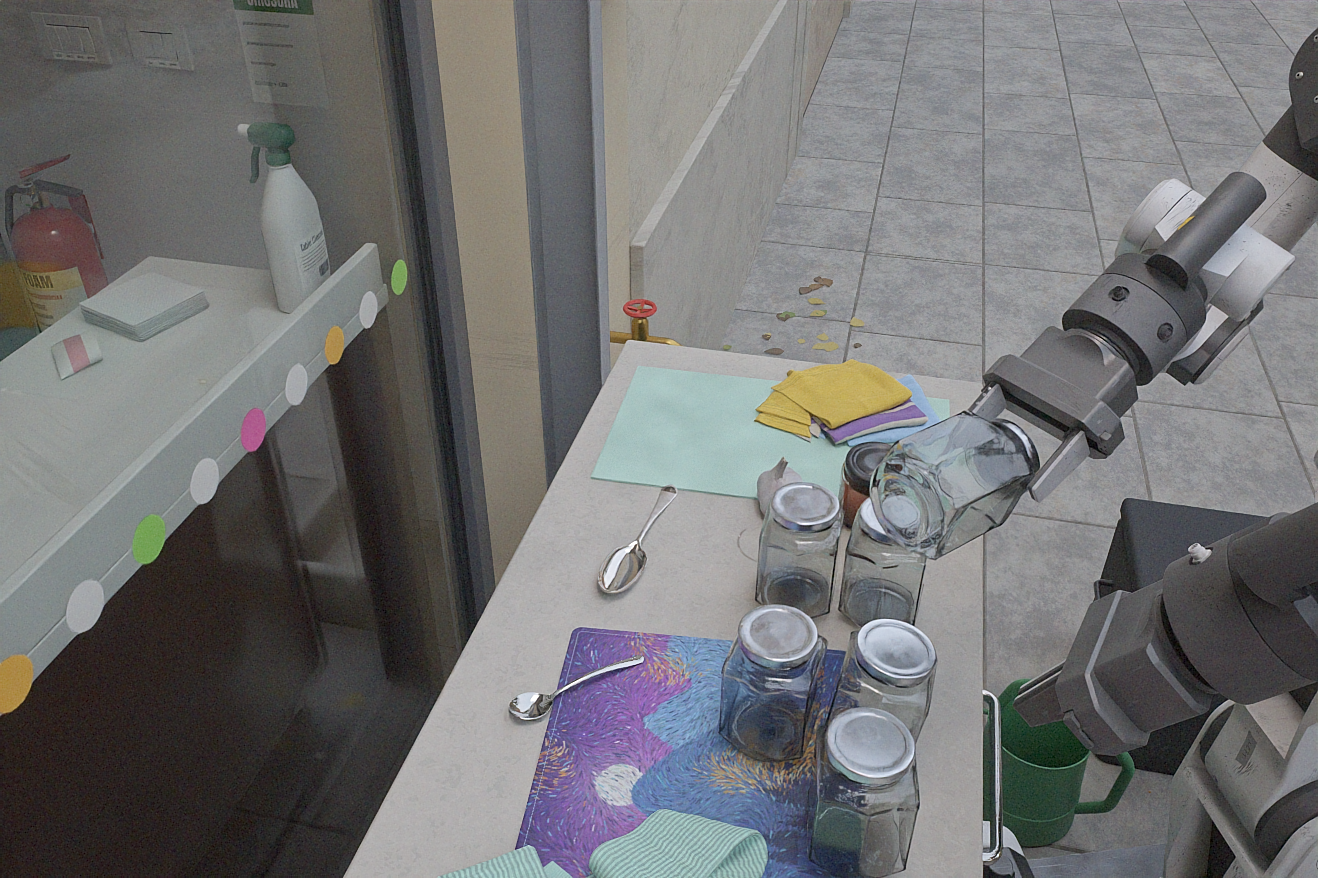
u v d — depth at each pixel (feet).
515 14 4.625
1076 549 8.449
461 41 4.746
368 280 5.245
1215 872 4.657
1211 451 9.509
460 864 2.882
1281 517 1.967
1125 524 6.842
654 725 3.247
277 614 4.846
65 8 6.533
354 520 5.454
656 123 7.408
